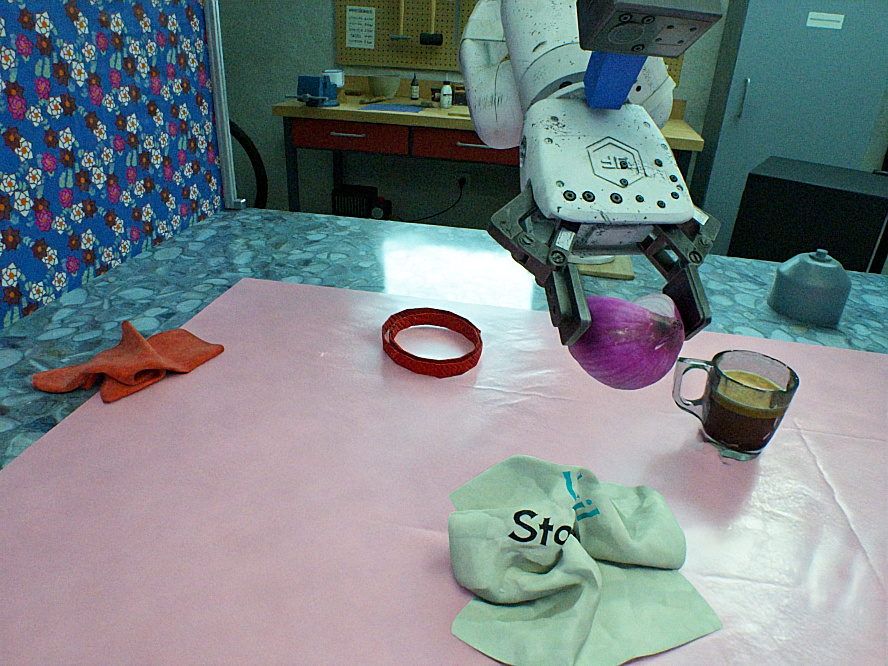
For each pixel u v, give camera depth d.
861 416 0.659
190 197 1.134
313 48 3.072
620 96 0.381
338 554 0.458
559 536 0.411
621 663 0.380
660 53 0.352
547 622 0.394
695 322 0.360
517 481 0.454
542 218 0.392
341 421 0.611
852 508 0.524
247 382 0.667
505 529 0.410
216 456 0.553
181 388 0.650
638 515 0.482
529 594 0.408
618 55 0.356
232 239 1.091
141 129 0.968
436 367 0.685
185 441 0.570
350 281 0.939
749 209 2.051
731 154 2.497
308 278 0.942
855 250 1.903
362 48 3.004
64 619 0.392
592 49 0.346
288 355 0.723
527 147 0.392
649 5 0.307
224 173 1.230
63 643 0.377
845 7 2.170
